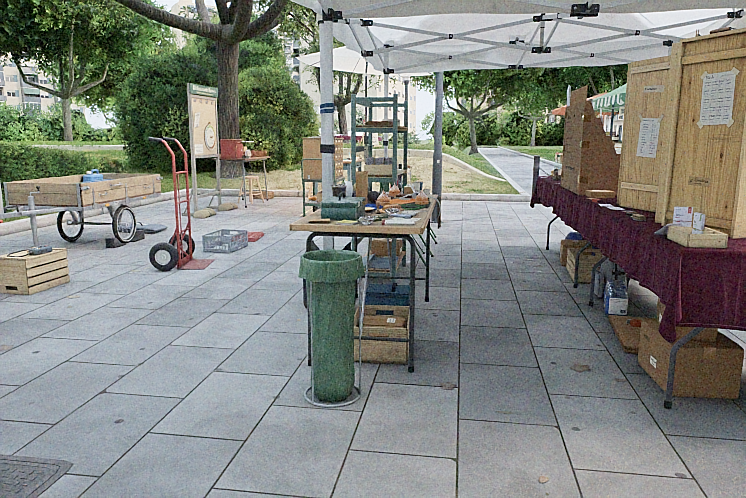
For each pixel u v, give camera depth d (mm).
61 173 8588
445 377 2751
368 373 2793
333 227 2606
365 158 4709
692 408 2448
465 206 9486
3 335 3299
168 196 10188
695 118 2461
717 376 2525
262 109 13097
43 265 4240
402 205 3329
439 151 7513
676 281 2091
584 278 4509
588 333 3378
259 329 3422
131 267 5008
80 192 5267
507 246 6043
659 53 6015
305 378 2733
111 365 2876
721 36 2325
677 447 2140
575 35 5967
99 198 5513
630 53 6061
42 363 2898
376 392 2588
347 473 1965
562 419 2347
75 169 8786
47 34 24733
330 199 2849
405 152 4901
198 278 4633
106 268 4967
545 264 5199
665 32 5842
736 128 2289
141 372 2793
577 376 2770
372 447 2130
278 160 12985
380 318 3191
